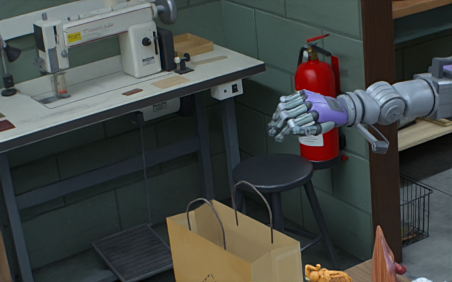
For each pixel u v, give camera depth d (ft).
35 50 12.447
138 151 13.812
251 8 13.236
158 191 14.211
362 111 6.248
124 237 12.921
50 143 12.984
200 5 13.650
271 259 5.984
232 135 13.027
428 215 13.273
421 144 16.277
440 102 6.530
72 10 12.444
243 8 13.386
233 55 12.693
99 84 12.077
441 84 6.485
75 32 11.476
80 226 13.637
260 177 11.710
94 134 13.327
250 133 14.288
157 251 12.737
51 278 13.168
